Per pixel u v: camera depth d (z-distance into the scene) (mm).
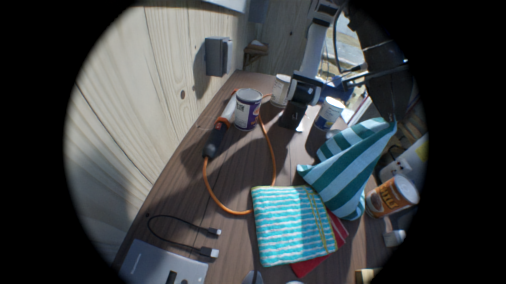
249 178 314
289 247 203
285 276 189
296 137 435
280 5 965
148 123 224
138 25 140
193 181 290
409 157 993
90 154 126
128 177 196
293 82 364
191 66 319
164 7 168
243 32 761
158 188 266
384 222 261
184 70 294
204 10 283
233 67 754
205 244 212
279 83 484
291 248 202
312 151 401
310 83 357
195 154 340
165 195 259
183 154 335
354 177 219
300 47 1207
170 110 284
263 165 344
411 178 953
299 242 209
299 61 1312
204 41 341
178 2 192
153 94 219
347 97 632
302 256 193
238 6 437
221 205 258
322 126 471
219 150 359
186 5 215
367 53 157
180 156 330
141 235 200
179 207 248
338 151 291
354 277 184
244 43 879
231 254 206
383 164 1514
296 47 1216
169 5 176
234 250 211
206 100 483
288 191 282
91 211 130
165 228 217
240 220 249
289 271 194
